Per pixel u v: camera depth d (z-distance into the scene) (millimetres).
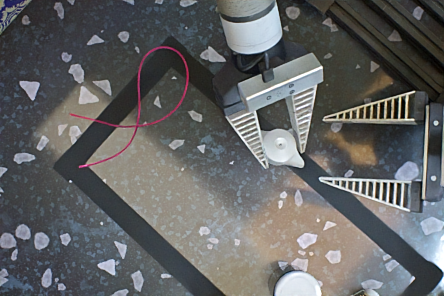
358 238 1178
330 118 908
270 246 1176
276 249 1176
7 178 1183
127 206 1180
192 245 1176
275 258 1175
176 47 1200
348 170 1186
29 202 1180
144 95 1194
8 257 1174
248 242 1177
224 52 1200
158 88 1195
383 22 1205
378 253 1176
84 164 1185
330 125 1191
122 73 1197
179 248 1176
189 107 1193
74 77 1196
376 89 1196
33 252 1174
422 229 1179
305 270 1174
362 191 874
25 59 1198
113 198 1181
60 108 1192
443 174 768
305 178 1185
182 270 1173
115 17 1204
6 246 1175
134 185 1183
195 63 1198
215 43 1201
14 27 1202
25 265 1173
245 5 730
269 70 739
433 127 829
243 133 871
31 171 1184
